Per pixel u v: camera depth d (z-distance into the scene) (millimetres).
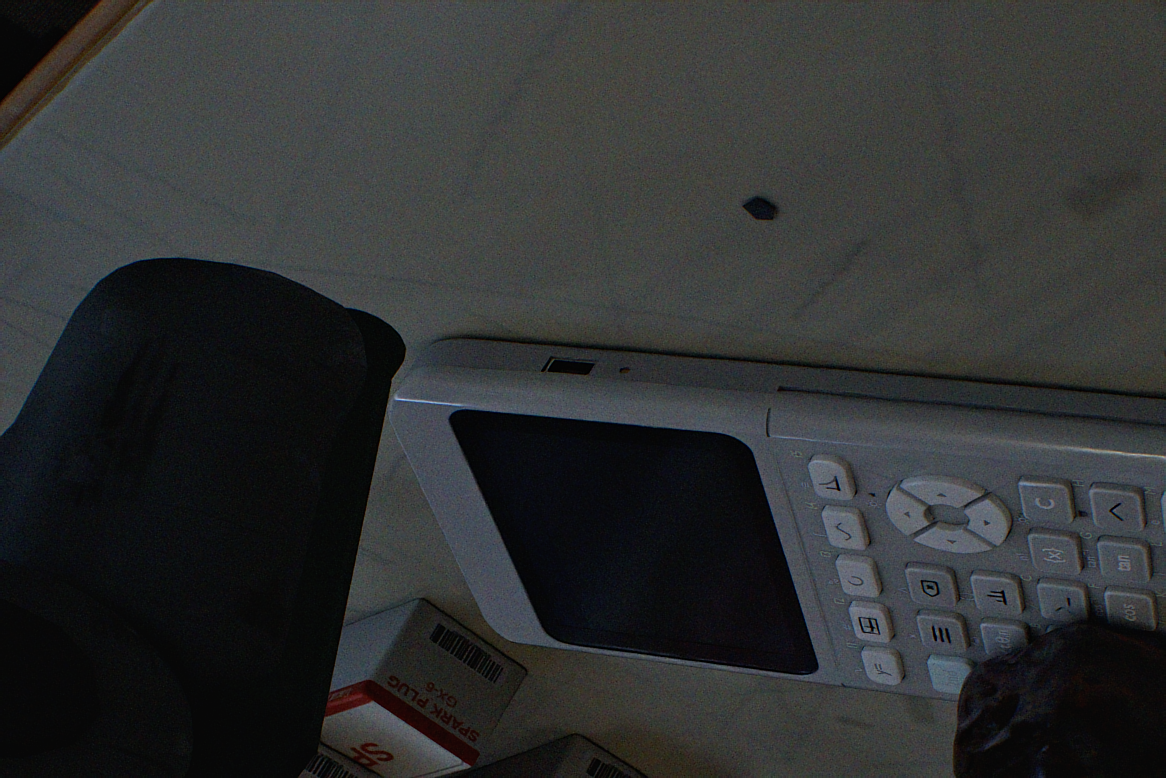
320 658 90
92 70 380
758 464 387
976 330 365
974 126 330
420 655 478
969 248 350
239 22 360
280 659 89
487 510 424
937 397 371
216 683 87
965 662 413
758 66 334
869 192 347
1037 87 320
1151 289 345
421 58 354
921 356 374
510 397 396
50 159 403
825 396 377
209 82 374
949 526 384
